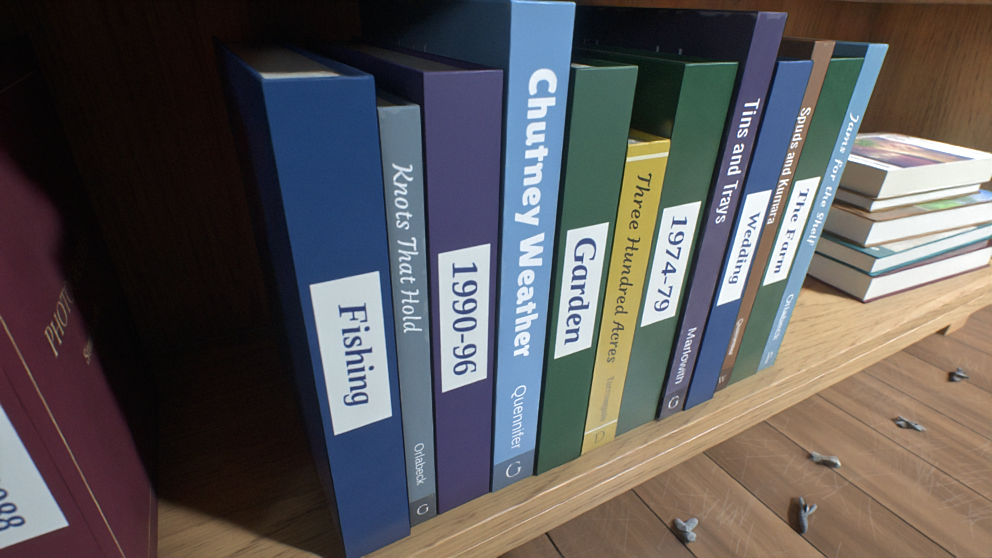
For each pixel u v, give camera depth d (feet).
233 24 1.143
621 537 1.258
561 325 0.880
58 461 0.573
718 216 0.964
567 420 1.012
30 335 0.581
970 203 1.819
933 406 1.714
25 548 0.588
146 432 1.008
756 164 0.944
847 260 1.723
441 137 0.633
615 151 0.769
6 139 0.654
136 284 1.275
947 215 1.808
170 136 1.176
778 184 1.026
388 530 0.885
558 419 0.995
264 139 0.572
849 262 1.719
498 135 0.671
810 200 1.116
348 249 0.622
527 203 0.737
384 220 0.629
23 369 0.542
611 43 1.067
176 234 1.271
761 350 1.315
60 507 0.587
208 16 1.116
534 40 0.633
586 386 0.993
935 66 2.126
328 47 0.925
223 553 0.883
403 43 0.906
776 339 1.336
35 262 0.649
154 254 1.266
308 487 1.007
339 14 1.237
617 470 1.116
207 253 1.325
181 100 1.157
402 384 0.774
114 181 1.161
